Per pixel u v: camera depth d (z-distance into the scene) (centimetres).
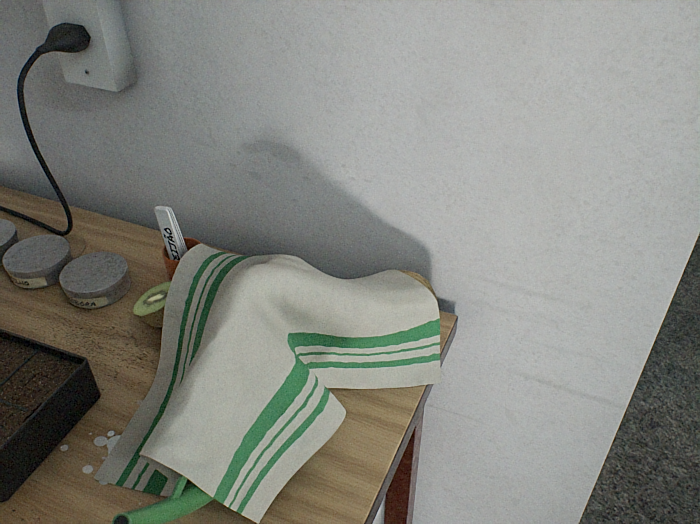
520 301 69.6
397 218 69.9
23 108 64.6
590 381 72.1
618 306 64.8
